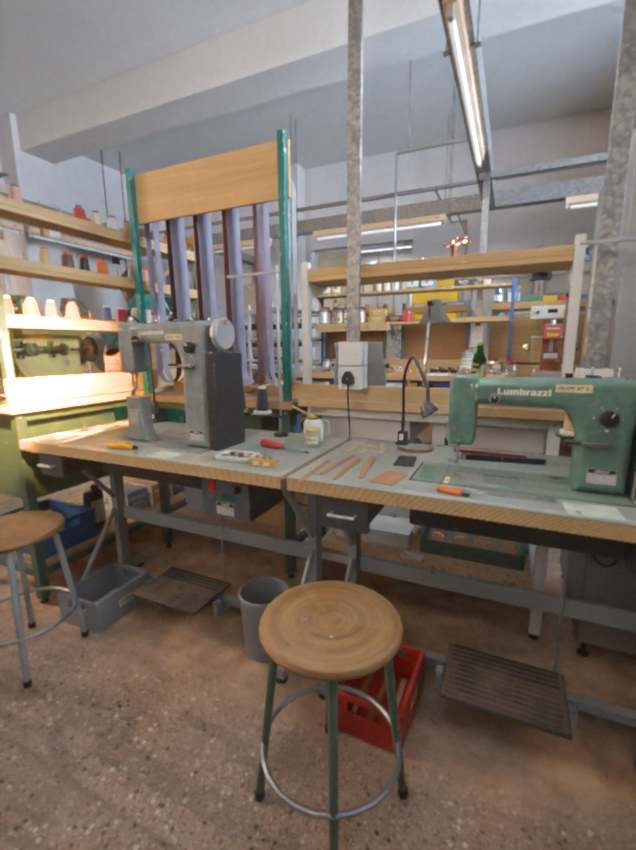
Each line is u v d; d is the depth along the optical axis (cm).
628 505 92.6
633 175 120.5
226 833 96.8
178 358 216.5
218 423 143.0
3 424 180.1
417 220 448.4
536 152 511.2
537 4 284.9
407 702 117.3
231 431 150.1
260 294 192.3
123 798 104.5
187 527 186.7
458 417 110.2
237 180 178.1
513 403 104.0
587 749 116.3
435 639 160.5
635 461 95.1
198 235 195.7
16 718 127.5
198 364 142.5
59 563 190.3
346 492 108.3
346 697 119.1
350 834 96.4
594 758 113.8
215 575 206.9
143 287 209.8
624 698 133.0
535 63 401.1
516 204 409.7
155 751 116.7
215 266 702.7
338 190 619.6
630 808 101.4
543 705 114.0
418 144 559.7
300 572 209.1
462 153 544.3
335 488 109.4
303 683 139.9
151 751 116.7
